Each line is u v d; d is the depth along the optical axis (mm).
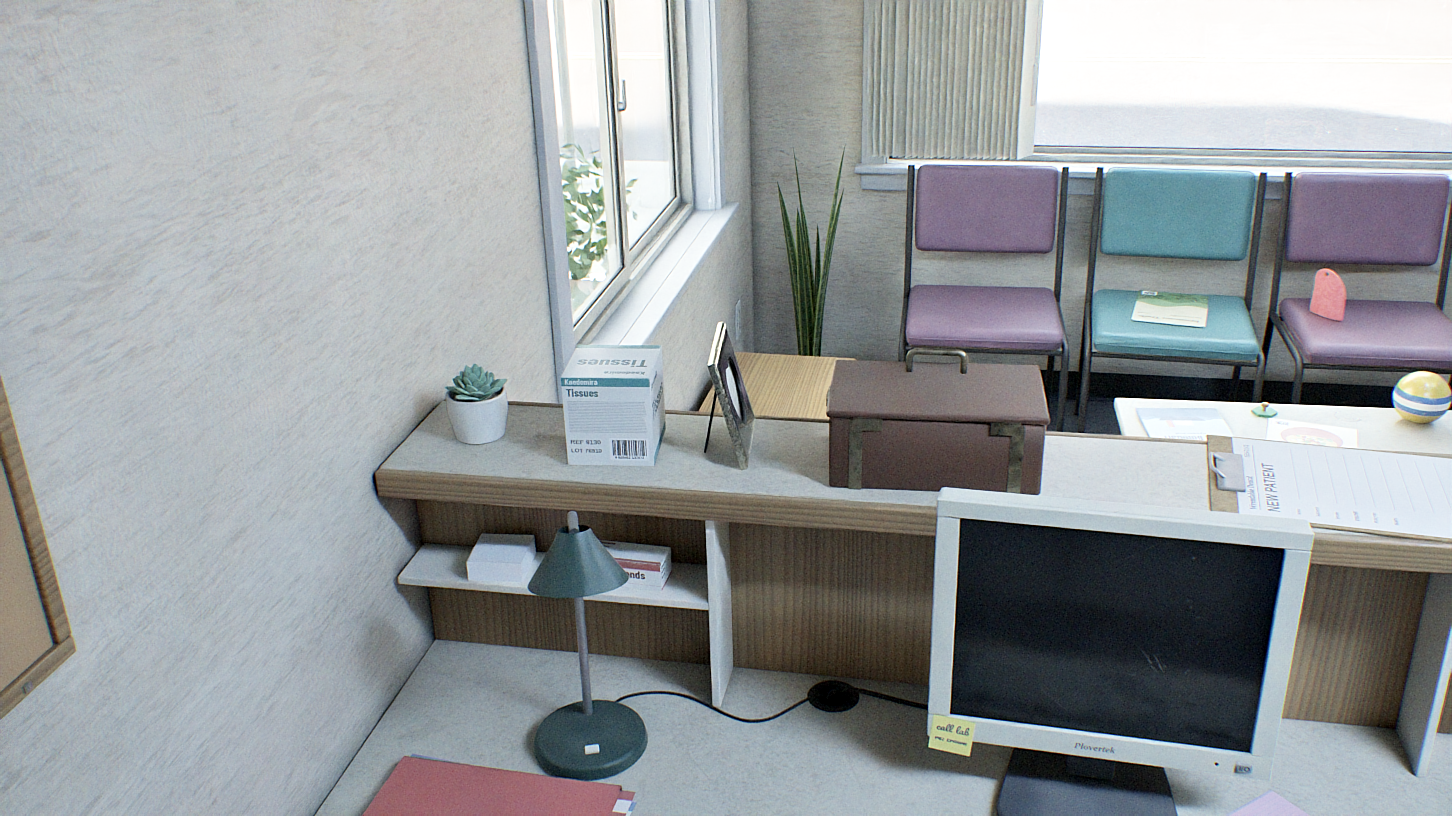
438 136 1881
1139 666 1490
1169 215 4022
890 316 4493
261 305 1443
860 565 1769
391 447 1786
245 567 1440
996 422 1582
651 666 1886
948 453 1609
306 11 1502
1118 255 4111
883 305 4482
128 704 1250
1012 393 1642
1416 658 1649
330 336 1600
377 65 1683
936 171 4112
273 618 1505
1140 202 4031
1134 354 3779
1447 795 1598
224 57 1347
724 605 1781
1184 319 3839
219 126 1345
